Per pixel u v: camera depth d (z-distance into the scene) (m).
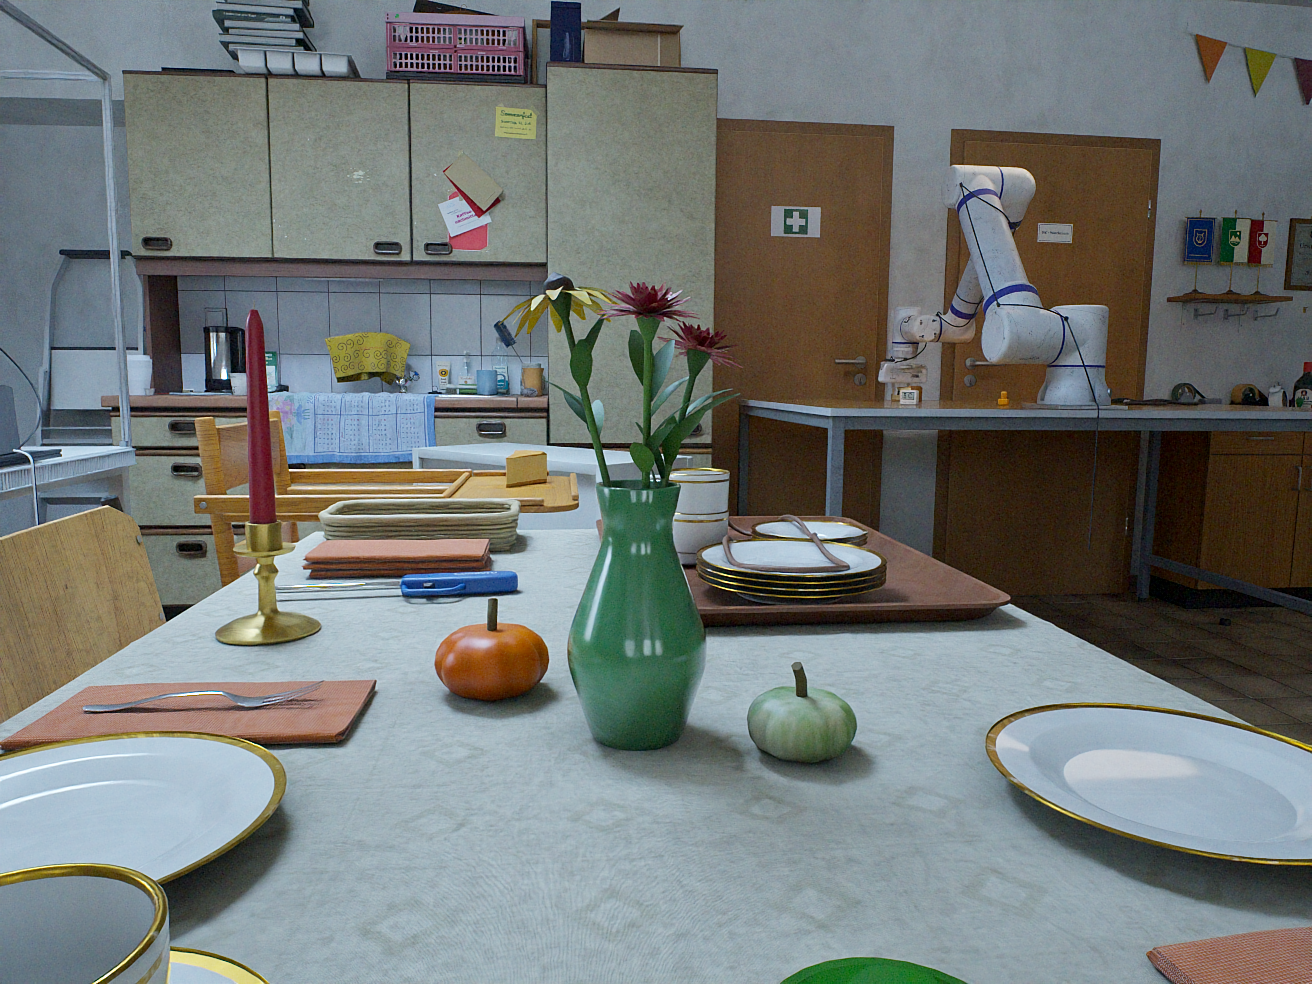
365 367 3.519
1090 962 0.337
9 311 3.861
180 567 3.127
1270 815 0.437
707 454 3.275
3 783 0.445
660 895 0.380
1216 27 3.862
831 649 0.736
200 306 3.561
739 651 0.730
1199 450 3.765
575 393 3.196
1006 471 3.983
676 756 0.523
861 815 0.451
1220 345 4.052
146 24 3.416
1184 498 3.859
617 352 3.194
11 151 3.781
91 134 3.807
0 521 3.968
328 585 0.890
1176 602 3.919
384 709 0.593
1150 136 3.893
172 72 3.127
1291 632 3.495
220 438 1.414
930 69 3.756
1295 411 2.587
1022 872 0.400
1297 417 2.578
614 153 3.105
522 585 0.958
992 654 0.726
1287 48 3.908
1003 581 4.048
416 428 3.128
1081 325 2.514
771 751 0.509
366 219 3.264
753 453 3.851
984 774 0.501
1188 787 0.468
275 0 3.114
